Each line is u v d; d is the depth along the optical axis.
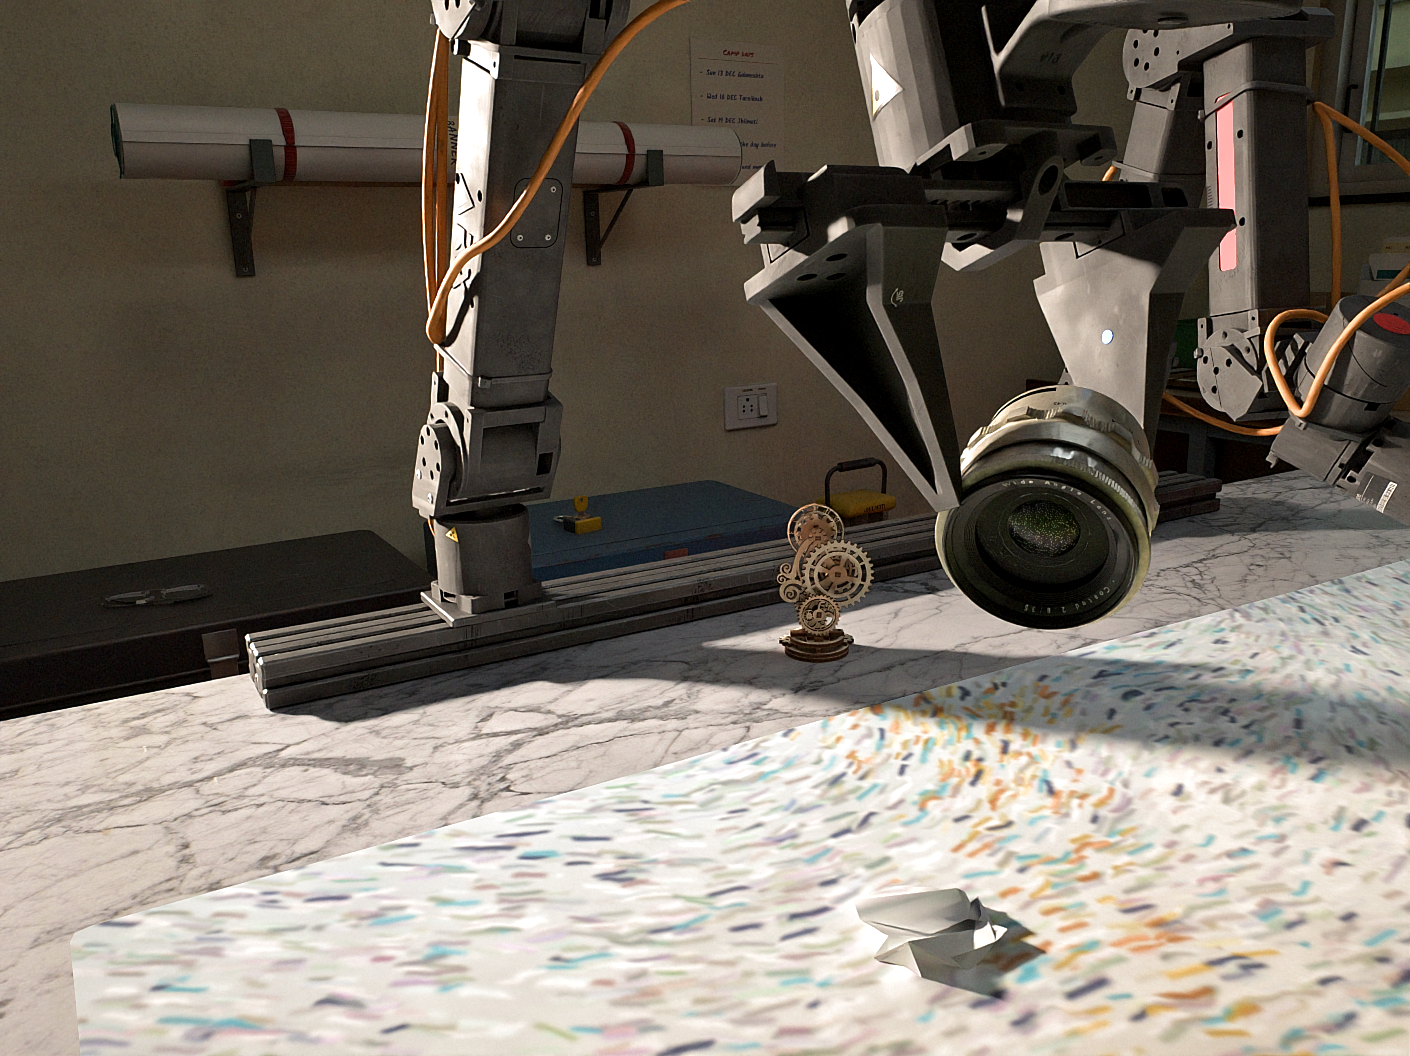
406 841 0.498
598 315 2.047
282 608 1.408
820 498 2.007
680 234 2.100
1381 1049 0.357
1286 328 0.766
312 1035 0.375
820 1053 0.361
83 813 0.532
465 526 0.690
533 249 0.608
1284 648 0.705
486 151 0.570
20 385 1.601
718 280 2.163
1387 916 0.427
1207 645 0.713
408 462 1.918
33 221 1.569
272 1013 0.387
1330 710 0.612
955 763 0.560
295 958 0.417
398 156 1.576
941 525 0.317
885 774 0.550
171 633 1.340
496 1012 0.385
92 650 1.298
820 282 0.317
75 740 0.613
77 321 1.621
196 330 1.705
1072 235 0.349
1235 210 0.778
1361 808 0.507
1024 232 0.320
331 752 0.591
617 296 2.059
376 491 1.899
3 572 1.637
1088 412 0.317
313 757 0.586
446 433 0.662
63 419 1.637
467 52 0.576
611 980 0.400
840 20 2.187
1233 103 0.771
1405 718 0.600
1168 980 0.393
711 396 2.208
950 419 0.303
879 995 0.388
